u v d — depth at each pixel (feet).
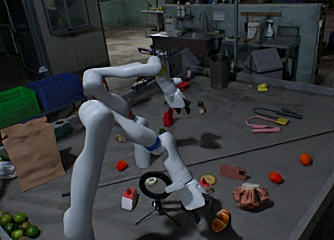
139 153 5.638
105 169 5.848
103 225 4.503
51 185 5.520
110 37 32.927
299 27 12.741
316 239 6.599
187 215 4.548
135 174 5.613
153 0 34.903
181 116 7.765
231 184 5.124
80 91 13.260
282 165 5.495
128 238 4.237
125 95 9.008
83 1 18.875
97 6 19.757
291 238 3.744
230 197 4.832
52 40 17.883
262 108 7.663
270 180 5.136
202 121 7.403
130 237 4.250
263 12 13.484
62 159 6.318
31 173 5.406
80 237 3.238
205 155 6.008
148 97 9.203
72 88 12.924
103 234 4.342
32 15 16.612
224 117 7.505
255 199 4.373
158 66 4.419
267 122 7.073
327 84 14.935
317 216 4.281
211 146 6.299
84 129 7.539
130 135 3.225
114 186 5.335
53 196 5.225
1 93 11.920
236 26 9.385
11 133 5.440
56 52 18.253
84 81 4.388
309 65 13.068
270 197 4.756
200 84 9.895
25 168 5.282
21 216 4.629
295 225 4.202
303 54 13.061
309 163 5.356
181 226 4.358
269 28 13.285
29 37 17.513
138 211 4.713
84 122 2.812
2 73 22.294
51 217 4.752
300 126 6.767
